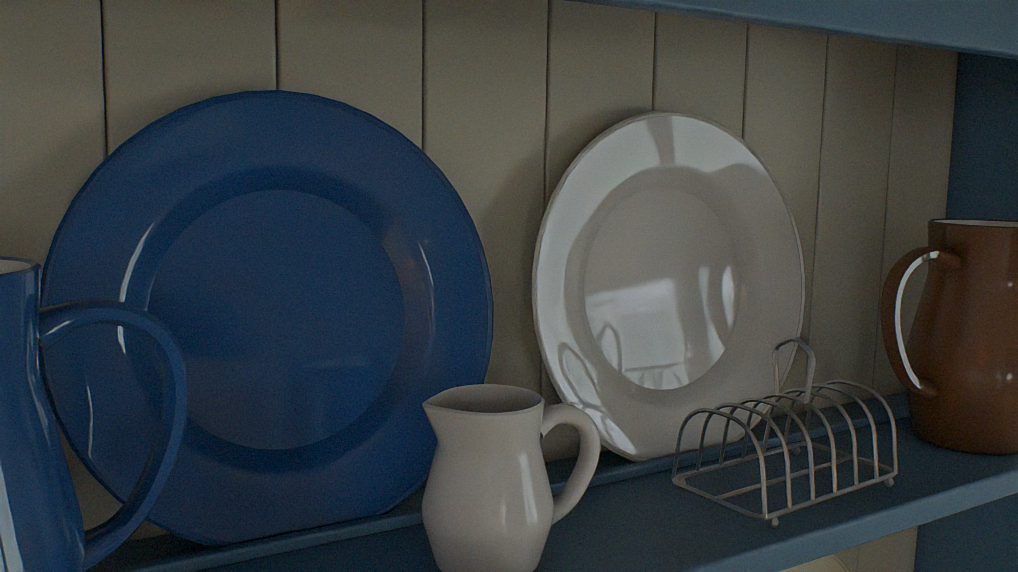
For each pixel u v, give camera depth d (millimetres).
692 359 697
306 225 539
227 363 515
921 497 600
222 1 504
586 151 621
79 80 472
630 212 666
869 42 788
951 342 682
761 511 574
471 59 590
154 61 490
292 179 530
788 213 727
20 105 459
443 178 565
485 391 509
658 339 679
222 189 508
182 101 500
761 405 711
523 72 611
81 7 468
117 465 469
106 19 475
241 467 510
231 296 516
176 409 404
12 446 333
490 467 457
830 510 576
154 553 499
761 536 535
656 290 679
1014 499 836
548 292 609
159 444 405
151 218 482
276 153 517
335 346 549
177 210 493
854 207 807
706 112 701
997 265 665
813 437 726
